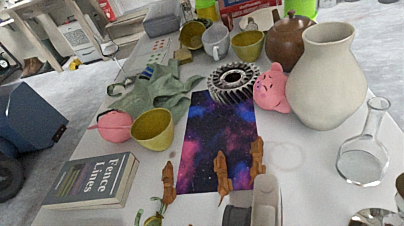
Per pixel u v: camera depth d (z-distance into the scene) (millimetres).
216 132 525
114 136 544
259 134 488
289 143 451
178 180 460
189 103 627
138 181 489
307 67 377
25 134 1748
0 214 1559
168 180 445
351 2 2322
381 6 2107
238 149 473
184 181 454
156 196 449
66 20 2945
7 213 1547
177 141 543
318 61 360
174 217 407
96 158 518
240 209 327
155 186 467
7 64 3400
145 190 467
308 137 449
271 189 305
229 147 484
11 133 1698
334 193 361
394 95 1355
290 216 355
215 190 421
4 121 1647
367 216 320
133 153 555
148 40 1083
